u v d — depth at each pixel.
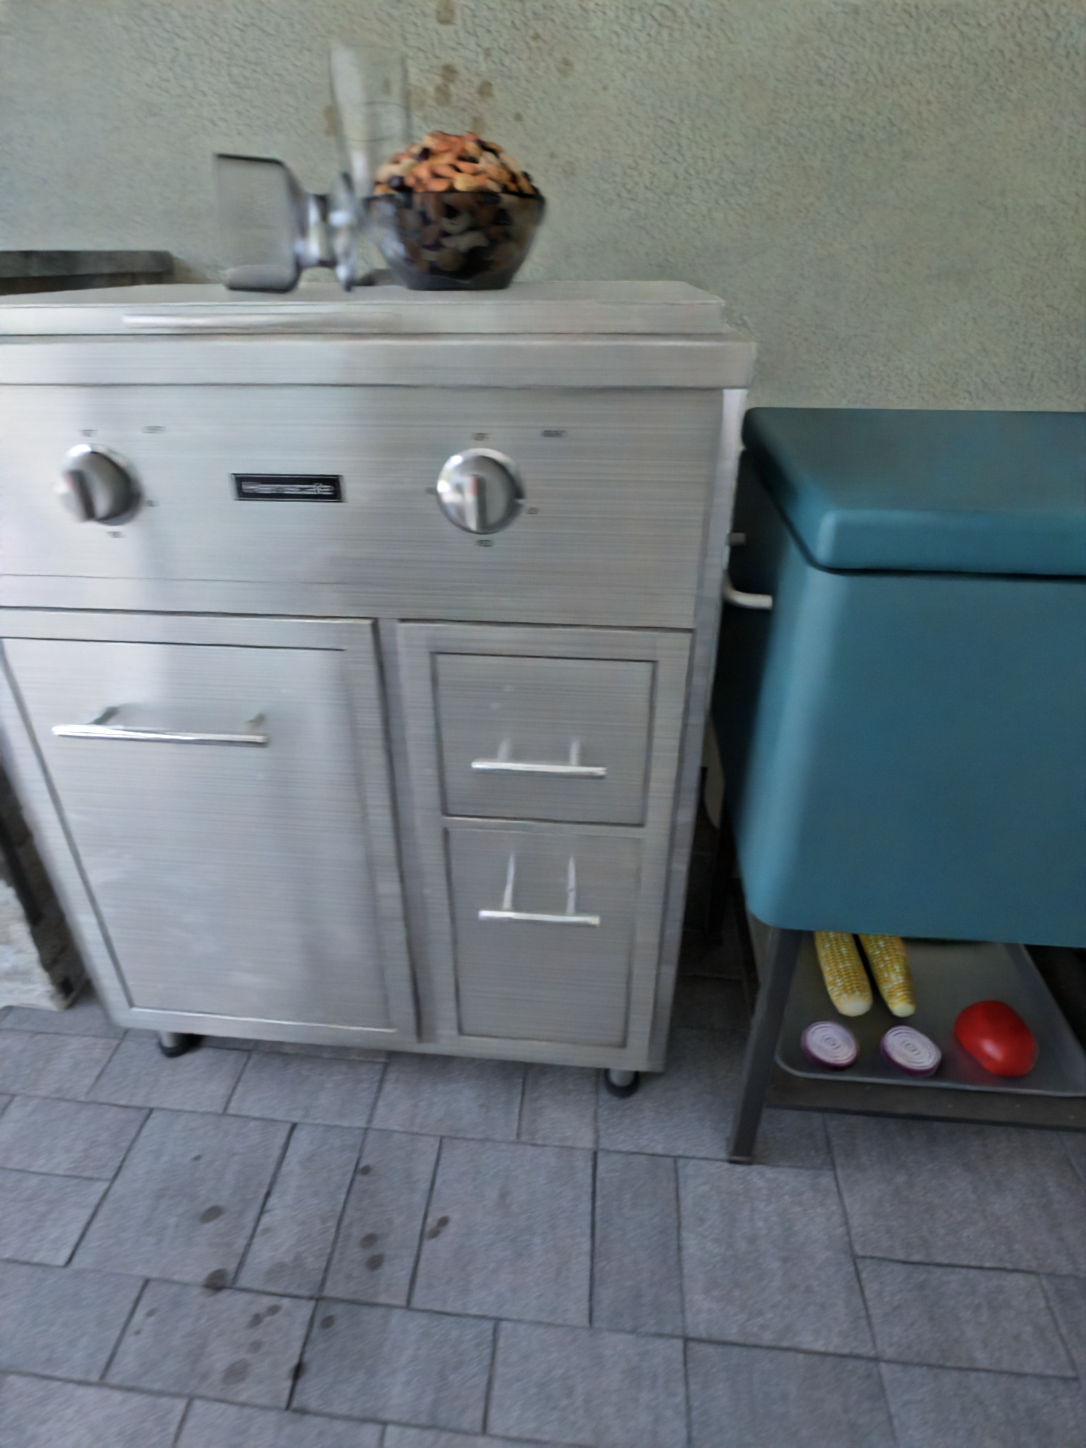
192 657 0.722
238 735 0.707
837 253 1.204
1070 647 0.565
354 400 0.598
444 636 0.686
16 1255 0.862
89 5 1.141
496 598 0.671
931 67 1.084
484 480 0.589
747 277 1.231
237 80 1.169
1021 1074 0.904
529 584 0.657
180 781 0.795
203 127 1.203
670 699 0.695
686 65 1.110
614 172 1.180
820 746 0.625
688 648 0.669
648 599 0.658
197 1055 1.080
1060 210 1.149
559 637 0.676
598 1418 0.738
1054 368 1.250
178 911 0.888
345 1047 1.091
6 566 0.697
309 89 1.166
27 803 0.837
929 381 1.277
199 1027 0.985
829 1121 0.993
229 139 1.207
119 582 0.698
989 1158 0.949
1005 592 0.550
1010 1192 0.914
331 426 0.610
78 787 0.813
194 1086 1.040
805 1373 0.767
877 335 1.253
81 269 1.082
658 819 0.759
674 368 0.549
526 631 0.676
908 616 0.566
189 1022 0.982
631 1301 0.822
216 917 0.886
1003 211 1.156
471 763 0.750
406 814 0.794
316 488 0.634
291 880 0.847
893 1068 0.920
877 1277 0.839
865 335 1.254
